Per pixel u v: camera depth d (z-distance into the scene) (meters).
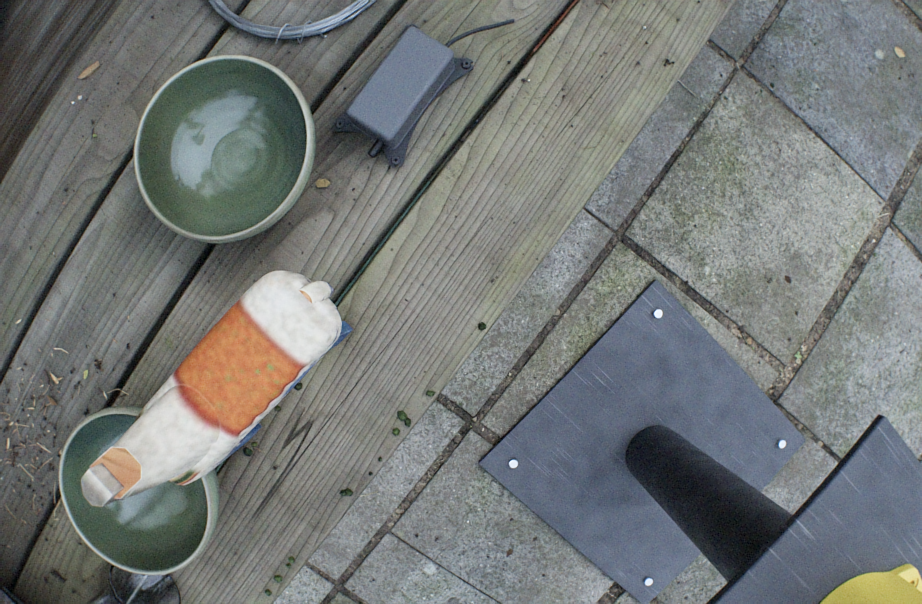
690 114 1.159
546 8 0.384
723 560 0.690
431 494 1.191
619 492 1.178
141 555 0.359
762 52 1.151
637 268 1.171
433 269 0.392
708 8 0.384
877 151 1.160
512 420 1.185
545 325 1.181
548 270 1.171
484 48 0.385
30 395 0.396
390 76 0.354
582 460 1.175
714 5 0.384
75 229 0.391
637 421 1.171
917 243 1.169
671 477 0.930
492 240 0.391
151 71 0.385
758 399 1.170
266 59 0.385
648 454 1.061
